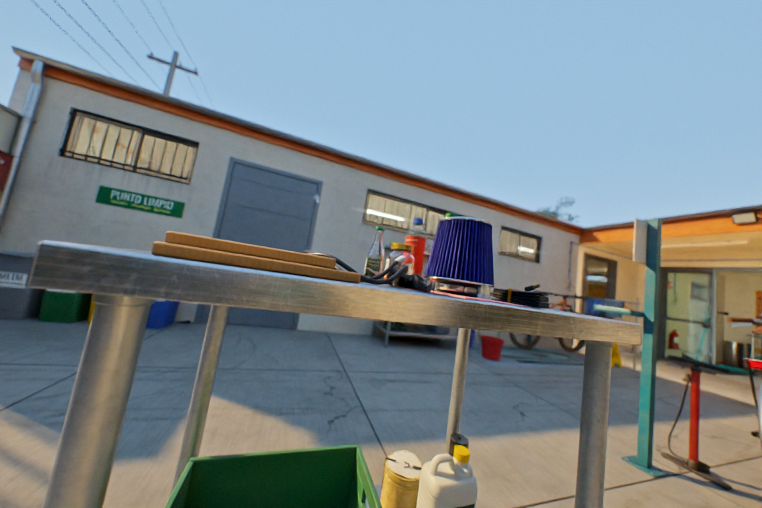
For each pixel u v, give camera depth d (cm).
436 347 356.1
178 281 23.8
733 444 191.9
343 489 65.7
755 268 451.7
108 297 23.7
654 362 149.0
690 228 387.8
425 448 131.5
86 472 23.1
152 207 288.0
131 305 24.7
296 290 27.3
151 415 124.6
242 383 170.1
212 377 61.6
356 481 63.2
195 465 55.2
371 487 55.2
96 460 23.6
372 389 191.3
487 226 49.7
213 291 24.7
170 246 24.8
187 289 24.0
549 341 493.8
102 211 273.2
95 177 272.4
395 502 64.7
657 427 201.6
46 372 147.7
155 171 291.0
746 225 339.5
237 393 156.7
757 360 114.6
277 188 334.9
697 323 505.4
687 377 156.2
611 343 48.6
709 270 502.8
